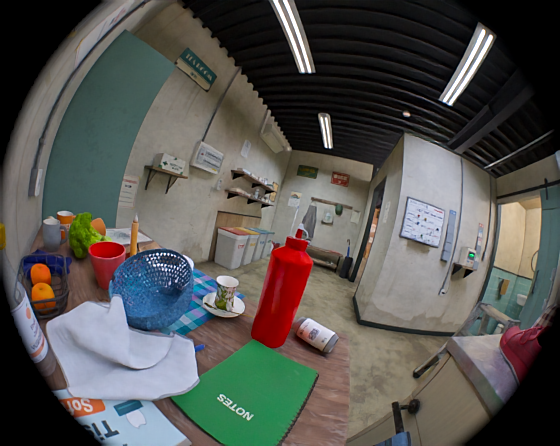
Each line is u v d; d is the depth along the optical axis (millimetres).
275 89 2062
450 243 1209
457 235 1188
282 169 4161
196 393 116
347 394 164
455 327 1052
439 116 1200
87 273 200
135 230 341
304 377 198
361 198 3794
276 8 555
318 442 69
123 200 972
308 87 1795
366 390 604
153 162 1146
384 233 1778
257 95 2225
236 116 2013
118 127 456
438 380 102
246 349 244
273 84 1926
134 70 346
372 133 2419
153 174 1213
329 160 4071
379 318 1472
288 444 67
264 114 2624
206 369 175
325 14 594
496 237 874
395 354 964
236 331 302
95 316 84
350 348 1099
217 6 489
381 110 1799
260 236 2971
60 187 231
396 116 1731
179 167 1303
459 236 1188
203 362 187
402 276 1429
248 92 2005
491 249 938
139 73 386
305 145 3998
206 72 1210
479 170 1034
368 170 3745
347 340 338
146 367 104
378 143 2709
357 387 644
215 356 211
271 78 1736
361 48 906
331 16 602
